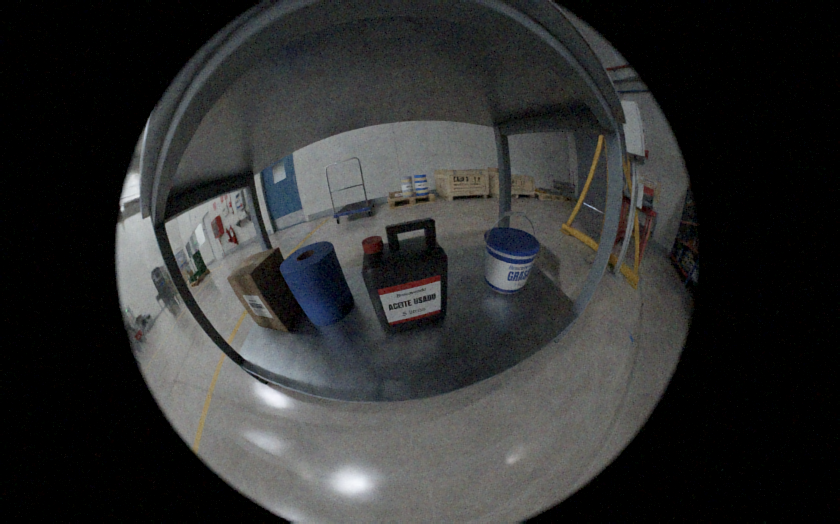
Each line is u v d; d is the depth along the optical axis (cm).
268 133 21.8
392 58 10.8
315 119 29.4
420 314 39.0
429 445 18.3
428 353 34.7
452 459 11.6
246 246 289.9
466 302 48.1
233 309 69.7
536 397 21.2
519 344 29.7
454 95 27.5
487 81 16.1
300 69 6.3
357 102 27.7
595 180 189.3
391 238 33.7
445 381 27.0
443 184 267.0
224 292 92.4
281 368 27.5
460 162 301.9
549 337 27.0
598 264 19.2
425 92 26.6
